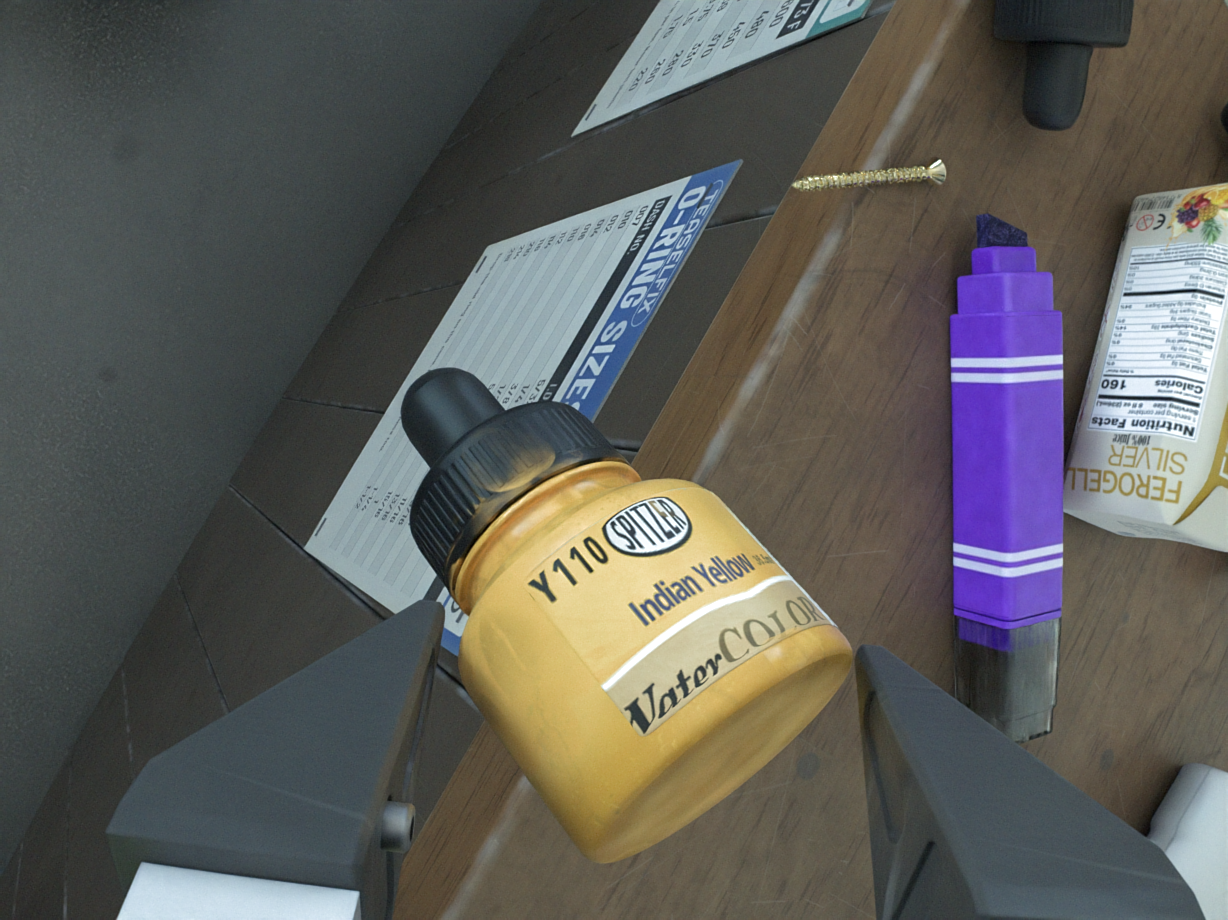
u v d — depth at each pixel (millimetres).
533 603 146
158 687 755
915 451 284
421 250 828
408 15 1114
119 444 1029
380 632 147
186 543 1067
